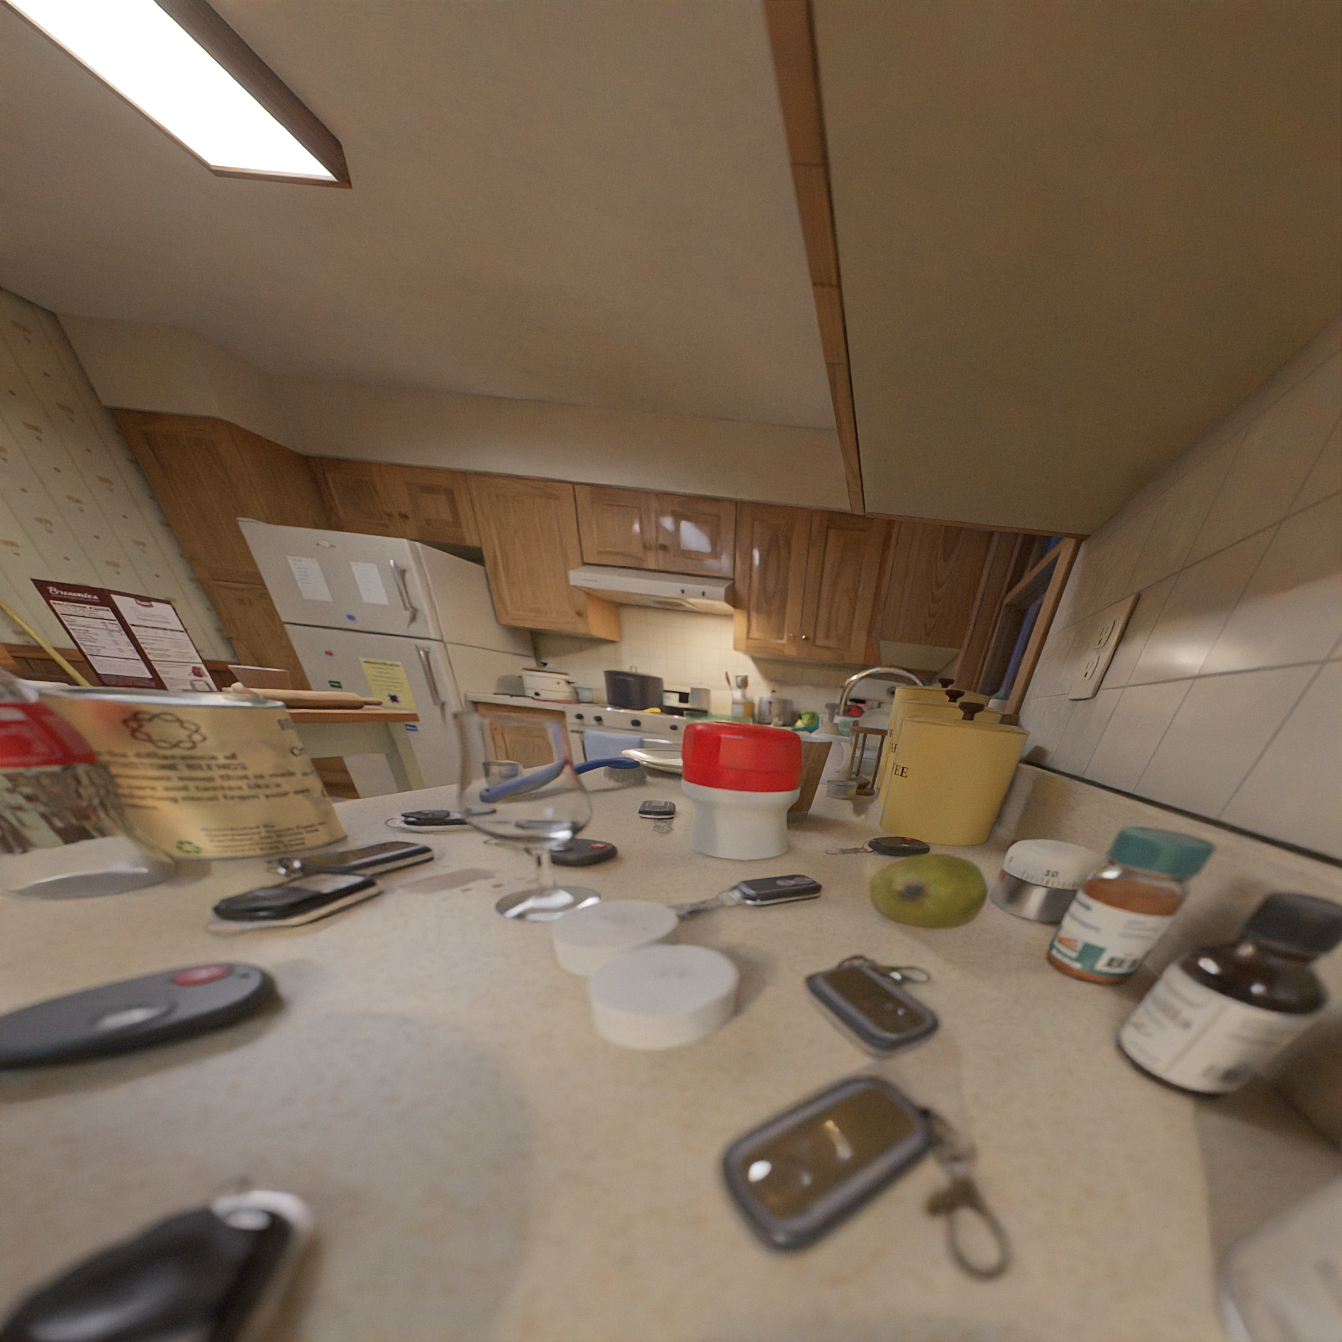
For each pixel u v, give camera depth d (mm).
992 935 283
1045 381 346
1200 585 343
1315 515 254
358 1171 114
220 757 248
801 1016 189
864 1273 105
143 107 984
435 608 2165
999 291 279
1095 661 482
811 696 2839
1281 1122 162
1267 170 207
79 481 1892
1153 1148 146
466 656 2364
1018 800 557
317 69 938
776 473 2042
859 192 234
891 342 326
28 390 1748
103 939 188
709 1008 164
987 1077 168
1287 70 176
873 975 206
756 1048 169
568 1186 116
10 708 182
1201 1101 168
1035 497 517
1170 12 166
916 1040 170
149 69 917
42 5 840
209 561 2205
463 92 948
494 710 2470
